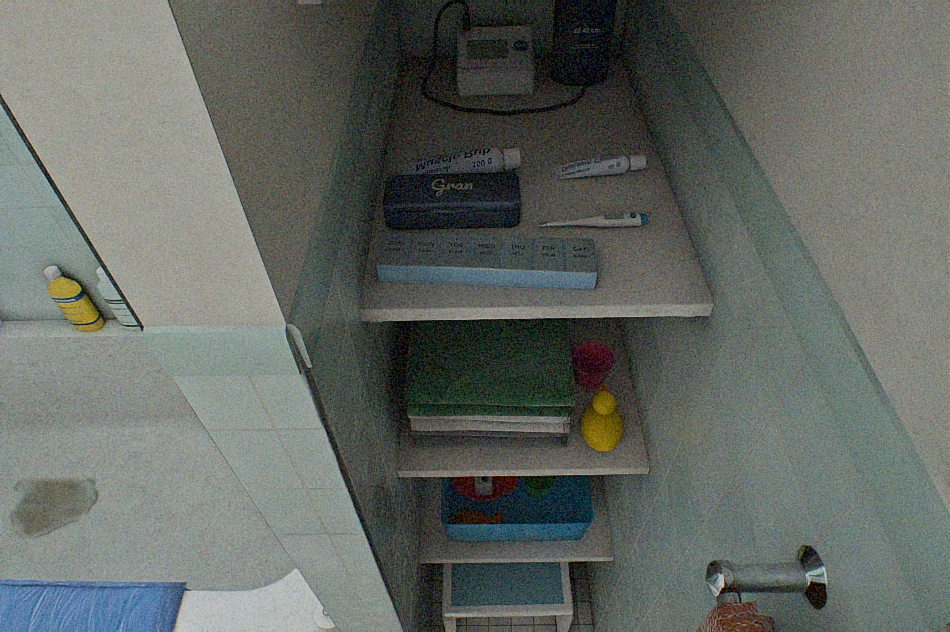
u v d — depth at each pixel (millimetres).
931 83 317
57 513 1539
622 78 969
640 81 901
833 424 413
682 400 737
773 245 490
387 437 811
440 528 1196
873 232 371
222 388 463
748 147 546
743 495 562
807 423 448
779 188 491
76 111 296
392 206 695
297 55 444
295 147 438
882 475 355
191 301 397
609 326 1077
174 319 410
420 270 647
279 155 403
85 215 344
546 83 963
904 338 345
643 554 928
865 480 372
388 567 798
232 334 413
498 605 1283
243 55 341
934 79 315
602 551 1156
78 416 1695
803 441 453
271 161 387
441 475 905
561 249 649
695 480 693
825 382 417
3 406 1673
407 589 982
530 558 1152
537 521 1197
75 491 1579
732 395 586
